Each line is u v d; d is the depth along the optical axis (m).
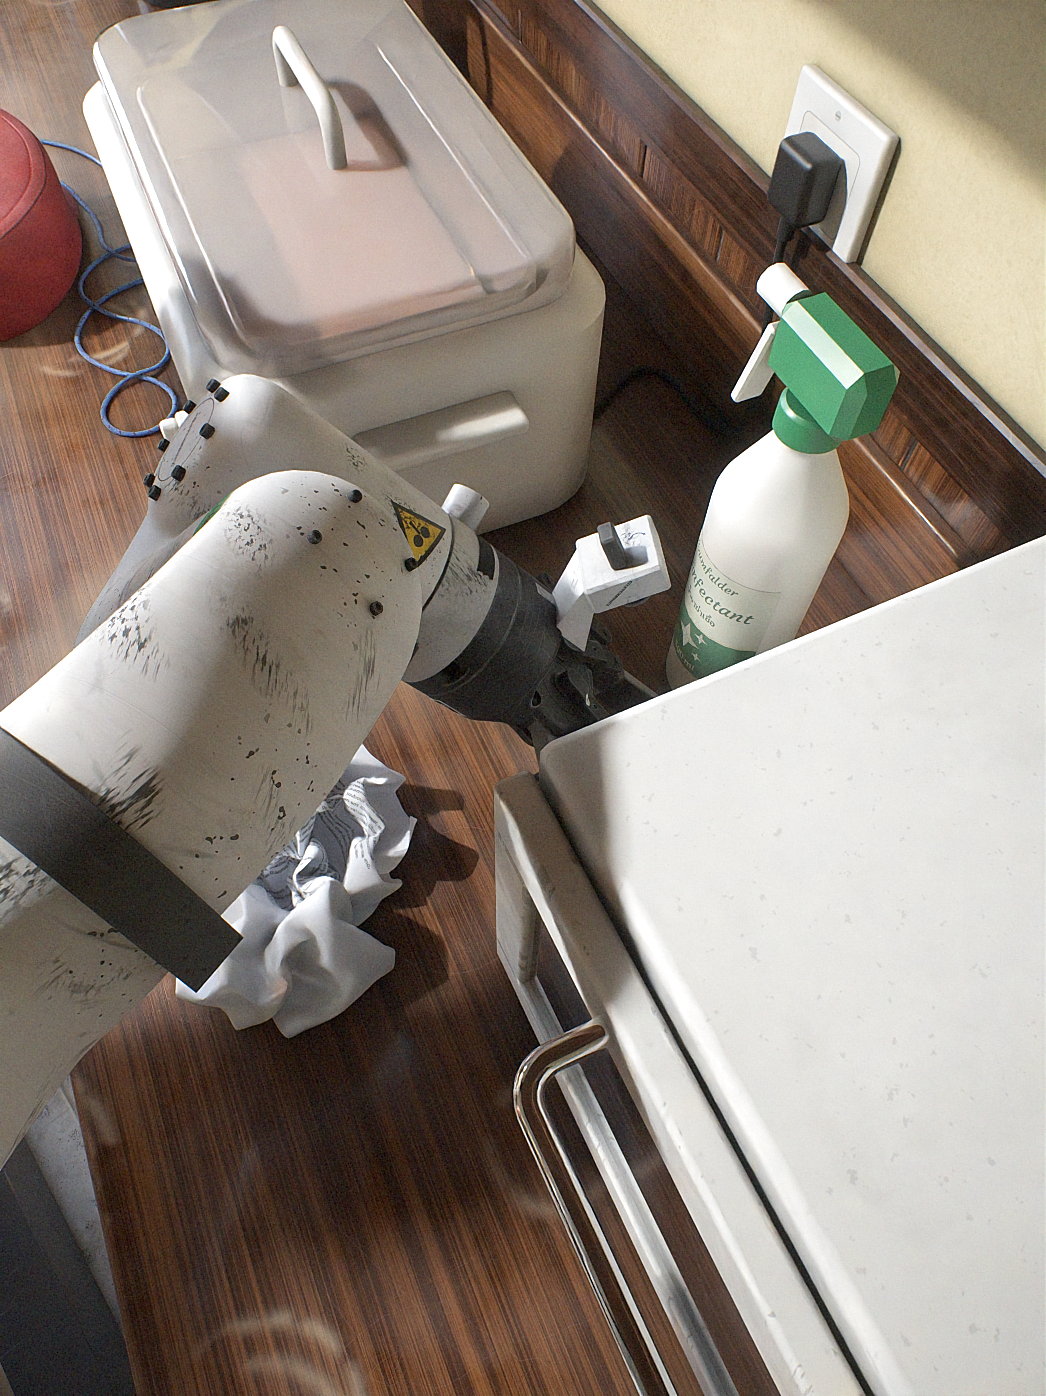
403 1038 0.494
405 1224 0.451
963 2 0.435
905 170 0.501
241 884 0.249
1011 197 0.448
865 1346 0.236
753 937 0.285
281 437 0.343
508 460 0.604
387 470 0.387
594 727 0.321
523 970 0.438
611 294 0.802
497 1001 0.504
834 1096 0.262
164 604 0.237
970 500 0.537
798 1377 0.240
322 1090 0.480
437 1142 0.469
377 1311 0.433
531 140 0.863
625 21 0.687
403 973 0.511
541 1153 0.276
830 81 0.521
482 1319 0.432
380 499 0.372
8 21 1.022
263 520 0.266
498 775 0.572
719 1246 0.263
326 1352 0.425
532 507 0.653
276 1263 0.442
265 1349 0.425
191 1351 0.424
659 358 0.762
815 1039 0.270
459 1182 0.460
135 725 0.225
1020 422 0.491
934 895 0.292
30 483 0.684
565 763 0.313
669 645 0.621
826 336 0.382
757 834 0.301
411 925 0.524
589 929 0.297
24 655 0.610
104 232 0.835
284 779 0.247
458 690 0.425
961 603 0.349
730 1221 0.257
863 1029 0.271
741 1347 0.402
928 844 0.301
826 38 0.518
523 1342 0.428
